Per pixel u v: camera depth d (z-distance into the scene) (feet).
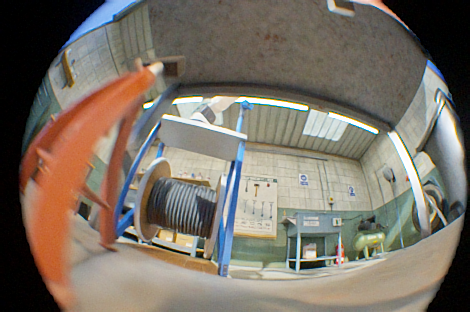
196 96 1.777
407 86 0.655
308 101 1.502
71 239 0.183
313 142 10.279
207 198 2.555
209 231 2.465
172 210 2.269
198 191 2.641
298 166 9.968
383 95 1.081
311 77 1.323
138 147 1.079
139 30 3.140
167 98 1.363
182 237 5.943
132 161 1.024
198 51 1.161
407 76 0.520
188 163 9.985
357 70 0.989
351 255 6.658
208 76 1.492
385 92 1.020
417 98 2.416
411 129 3.886
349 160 10.475
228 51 1.177
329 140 9.772
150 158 10.267
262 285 0.547
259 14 0.717
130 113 0.472
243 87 1.479
